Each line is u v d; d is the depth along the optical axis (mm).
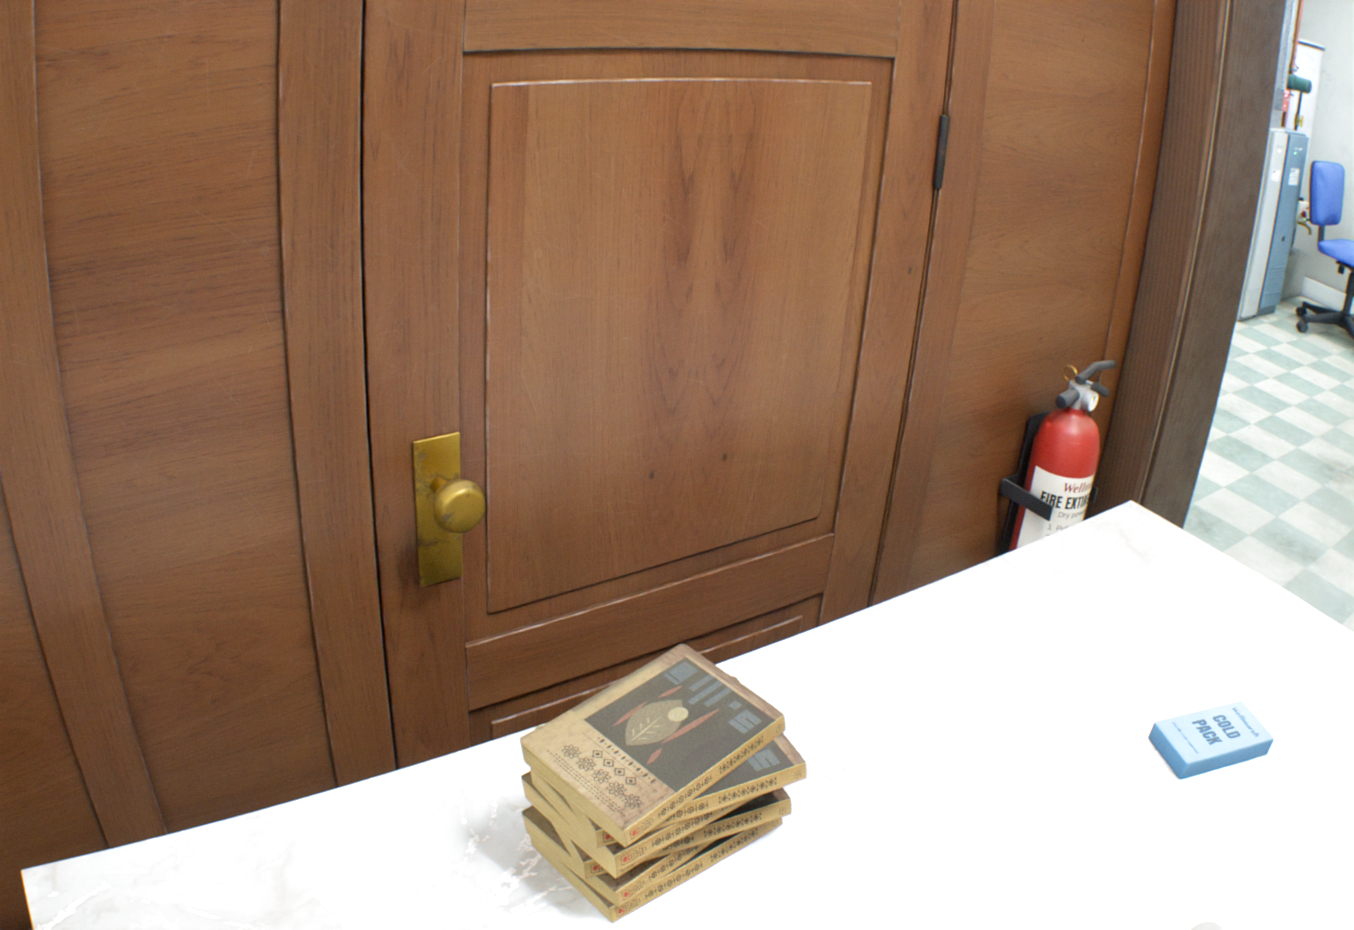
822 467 1354
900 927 764
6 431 775
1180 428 1671
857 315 1285
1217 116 1404
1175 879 792
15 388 767
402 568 1066
